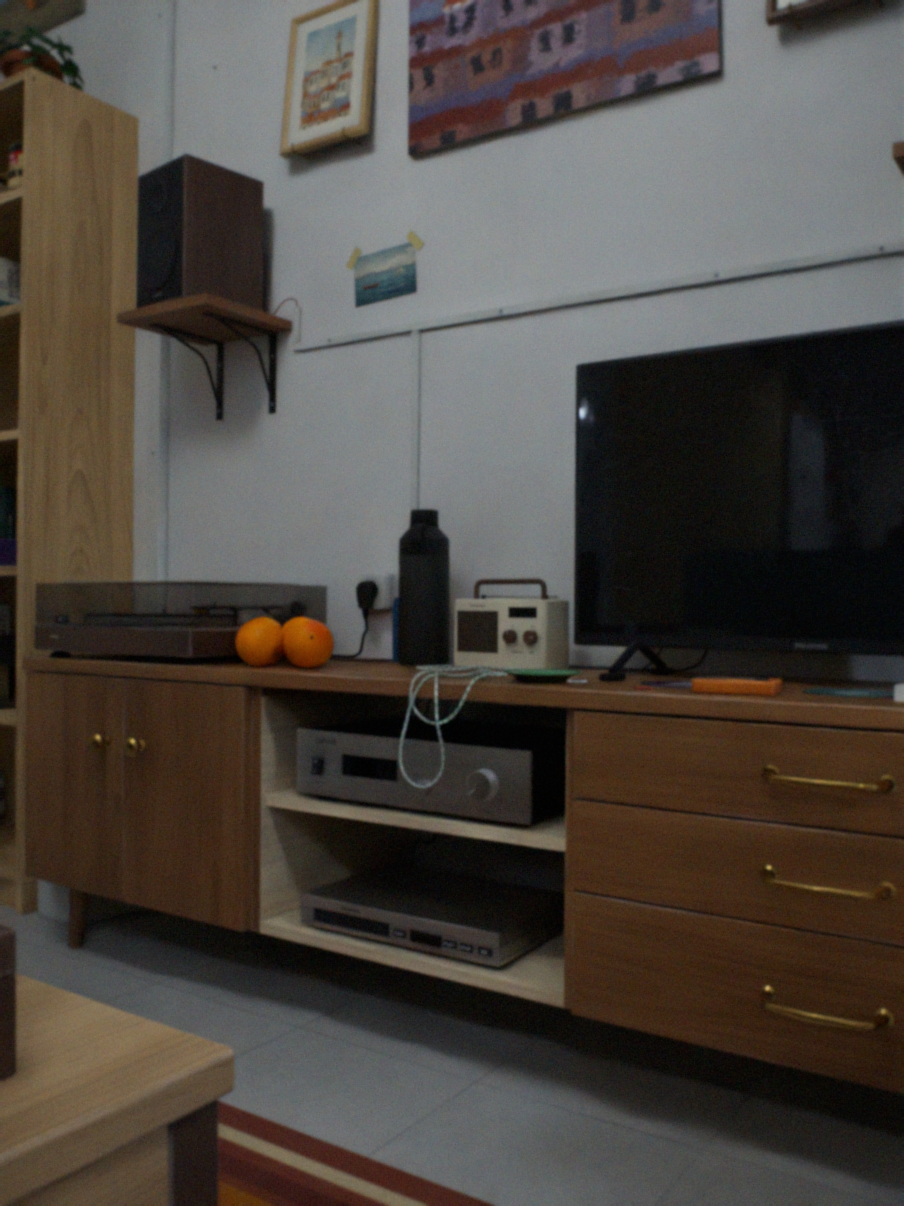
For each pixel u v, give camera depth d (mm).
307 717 1771
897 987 1131
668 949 1277
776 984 1204
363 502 2079
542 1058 1545
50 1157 473
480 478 1928
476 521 1932
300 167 2175
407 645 1820
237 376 2273
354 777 1593
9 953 527
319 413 2143
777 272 1627
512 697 1400
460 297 1954
